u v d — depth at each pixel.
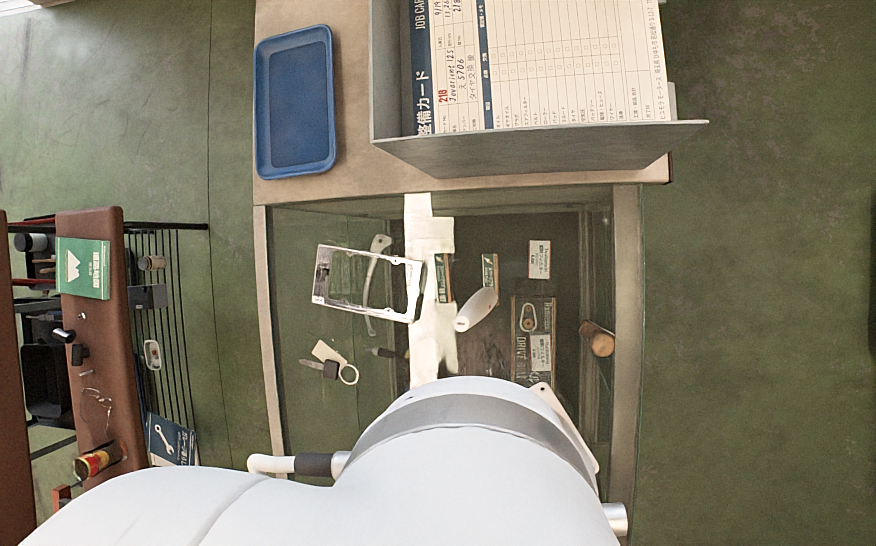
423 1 0.364
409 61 0.370
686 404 1.289
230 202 1.602
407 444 0.099
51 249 1.746
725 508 1.274
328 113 0.524
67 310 1.269
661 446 1.312
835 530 1.204
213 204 1.621
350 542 0.062
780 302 1.208
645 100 0.330
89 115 1.762
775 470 1.234
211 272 1.642
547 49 0.344
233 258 1.613
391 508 0.073
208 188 1.626
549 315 0.936
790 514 1.230
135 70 1.687
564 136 0.306
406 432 0.106
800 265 1.188
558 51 0.342
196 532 0.060
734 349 1.247
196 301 1.667
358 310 0.525
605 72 0.335
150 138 1.682
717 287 1.250
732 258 1.235
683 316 1.278
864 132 1.126
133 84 1.692
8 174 1.908
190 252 1.660
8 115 1.884
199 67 1.608
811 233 1.176
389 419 0.120
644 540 1.338
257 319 1.604
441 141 0.315
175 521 0.062
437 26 0.362
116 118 1.724
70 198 1.816
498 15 0.350
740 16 1.180
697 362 1.275
